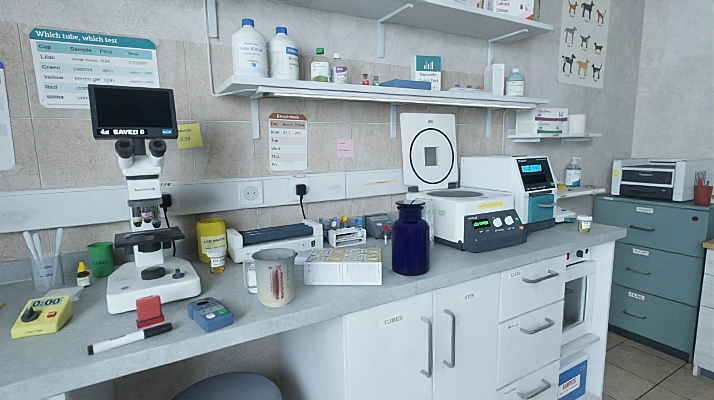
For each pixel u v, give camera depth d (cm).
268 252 88.0
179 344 69.0
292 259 83.0
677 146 245.6
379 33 151.0
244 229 133.5
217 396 104.3
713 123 229.1
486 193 139.6
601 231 146.3
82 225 109.3
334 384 99.7
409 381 102.4
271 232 119.8
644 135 261.2
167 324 72.3
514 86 175.2
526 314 126.4
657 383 191.3
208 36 121.0
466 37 176.8
